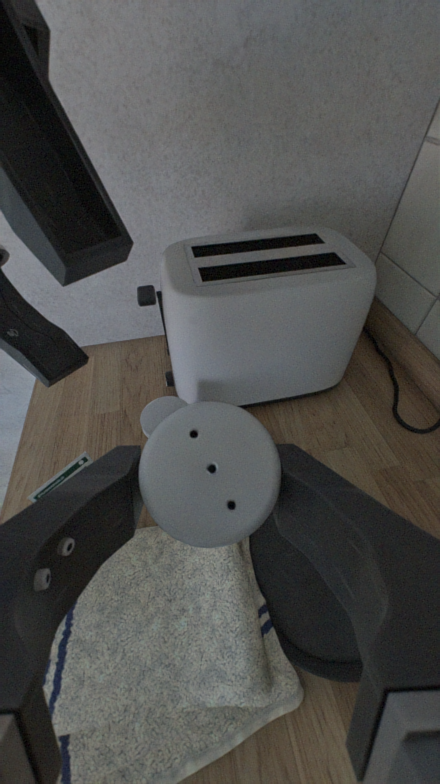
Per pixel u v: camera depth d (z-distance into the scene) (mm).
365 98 360
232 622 246
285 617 272
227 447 99
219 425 101
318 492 87
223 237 386
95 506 85
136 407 450
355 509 80
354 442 406
